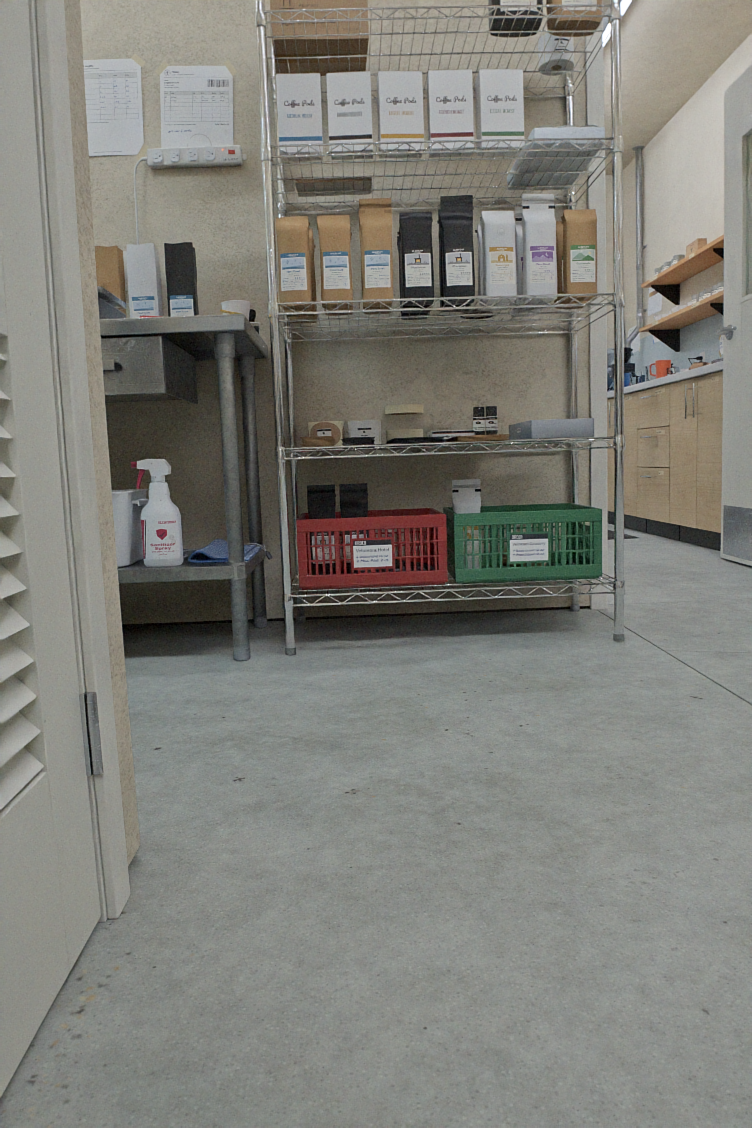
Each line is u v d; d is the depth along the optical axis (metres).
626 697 1.604
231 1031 0.689
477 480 2.328
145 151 2.318
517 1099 0.602
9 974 0.633
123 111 2.301
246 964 0.784
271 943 0.818
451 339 2.412
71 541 0.814
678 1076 0.616
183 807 1.159
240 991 0.743
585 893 0.890
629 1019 0.684
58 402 0.793
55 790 0.750
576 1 1.942
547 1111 0.589
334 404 2.428
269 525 2.470
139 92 2.295
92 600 0.833
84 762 0.832
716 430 3.701
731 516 3.420
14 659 0.696
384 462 2.455
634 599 2.667
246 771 1.289
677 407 4.139
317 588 2.119
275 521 2.469
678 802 1.112
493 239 1.990
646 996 0.713
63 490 0.804
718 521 3.721
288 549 2.034
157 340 1.885
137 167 2.325
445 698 1.646
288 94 1.939
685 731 1.394
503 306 1.968
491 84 1.948
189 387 2.218
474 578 2.125
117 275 2.248
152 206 2.340
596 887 0.902
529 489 2.477
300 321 2.229
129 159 2.321
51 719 0.748
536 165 2.104
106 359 1.887
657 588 2.863
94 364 0.910
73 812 0.794
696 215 5.275
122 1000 0.734
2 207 0.677
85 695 0.828
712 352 5.148
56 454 0.788
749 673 1.737
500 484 2.472
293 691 1.736
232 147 2.297
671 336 5.666
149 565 2.014
